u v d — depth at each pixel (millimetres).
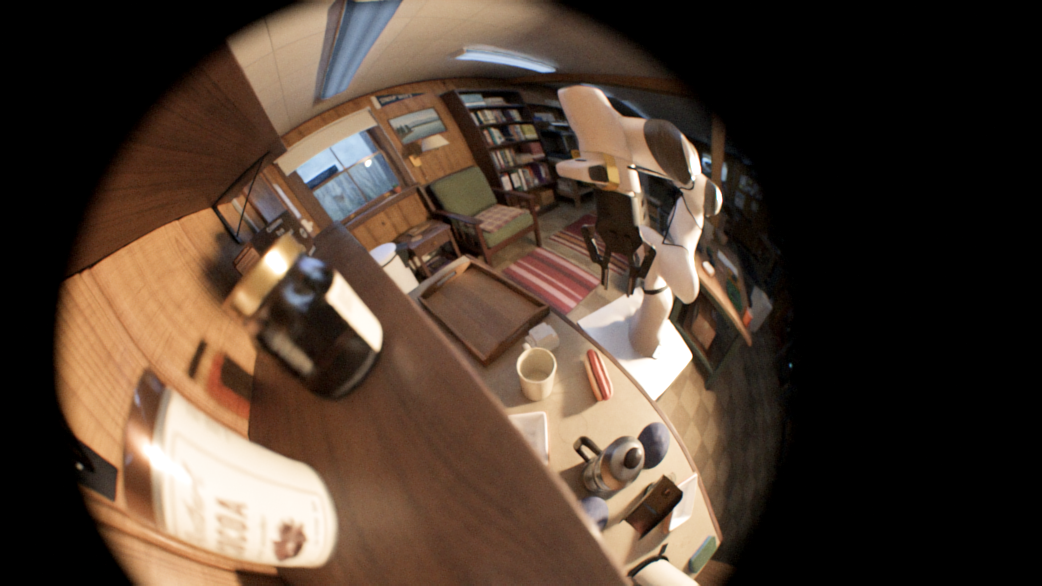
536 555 59
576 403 435
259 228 511
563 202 2463
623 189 142
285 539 64
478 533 76
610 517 253
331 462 125
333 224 524
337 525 98
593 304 1496
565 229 2098
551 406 459
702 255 408
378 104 1088
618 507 256
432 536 82
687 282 210
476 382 118
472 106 1183
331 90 494
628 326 586
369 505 101
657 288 356
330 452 129
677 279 242
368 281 225
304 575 77
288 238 94
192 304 161
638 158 92
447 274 786
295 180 1363
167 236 92
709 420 470
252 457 80
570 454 383
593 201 2257
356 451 123
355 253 292
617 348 575
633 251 204
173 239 110
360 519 97
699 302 611
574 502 67
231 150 101
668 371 429
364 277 234
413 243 1892
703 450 413
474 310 690
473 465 95
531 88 1027
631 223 167
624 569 126
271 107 319
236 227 351
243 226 394
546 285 1781
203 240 202
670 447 244
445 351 137
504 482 86
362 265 256
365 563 80
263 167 307
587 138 117
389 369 147
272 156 280
